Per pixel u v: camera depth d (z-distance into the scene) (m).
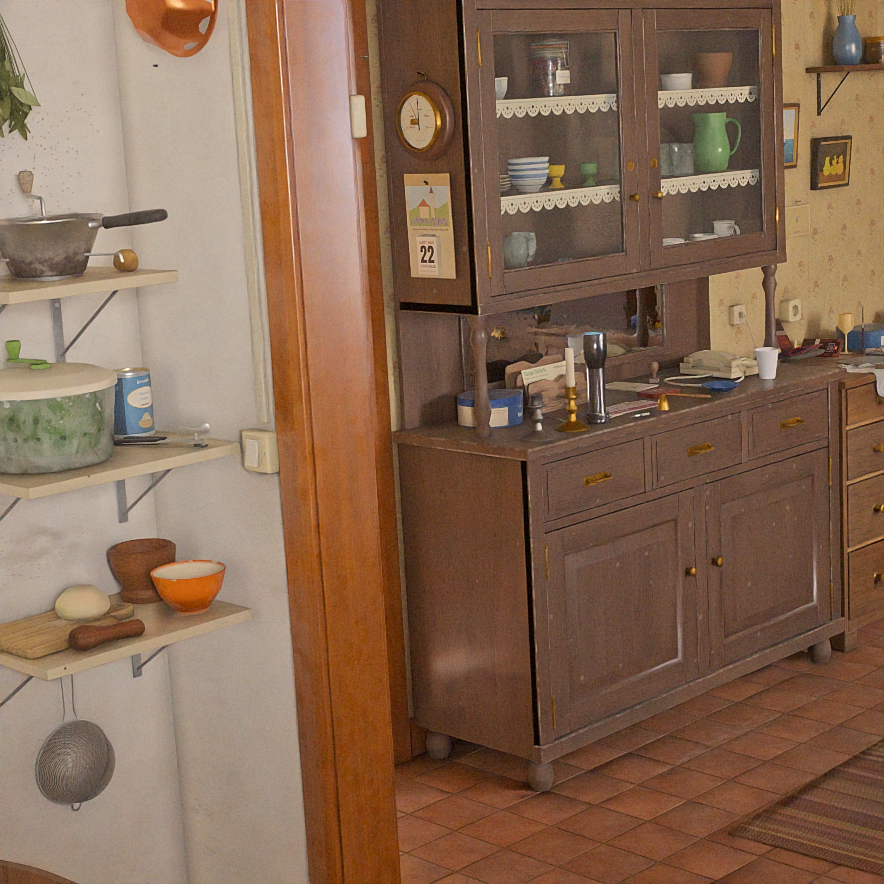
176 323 2.984
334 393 2.799
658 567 4.730
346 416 2.821
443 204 4.379
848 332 5.913
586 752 4.766
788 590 5.177
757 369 5.197
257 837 3.071
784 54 5.712
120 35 2.959
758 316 5.746
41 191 2.902
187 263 2.933
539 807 4.415
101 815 3.104
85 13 2.929
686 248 4.941
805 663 5.394
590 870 4.040
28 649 2.722
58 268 2.709
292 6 2.666
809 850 4.064
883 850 4.042
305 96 2.700
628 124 4.715
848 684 5.185
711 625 4.921
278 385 2.794
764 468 5.029
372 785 2.940
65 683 3.026
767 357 5.094
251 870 3.101
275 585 2.912
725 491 4.908
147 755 3.163
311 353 2.757
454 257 4.388
